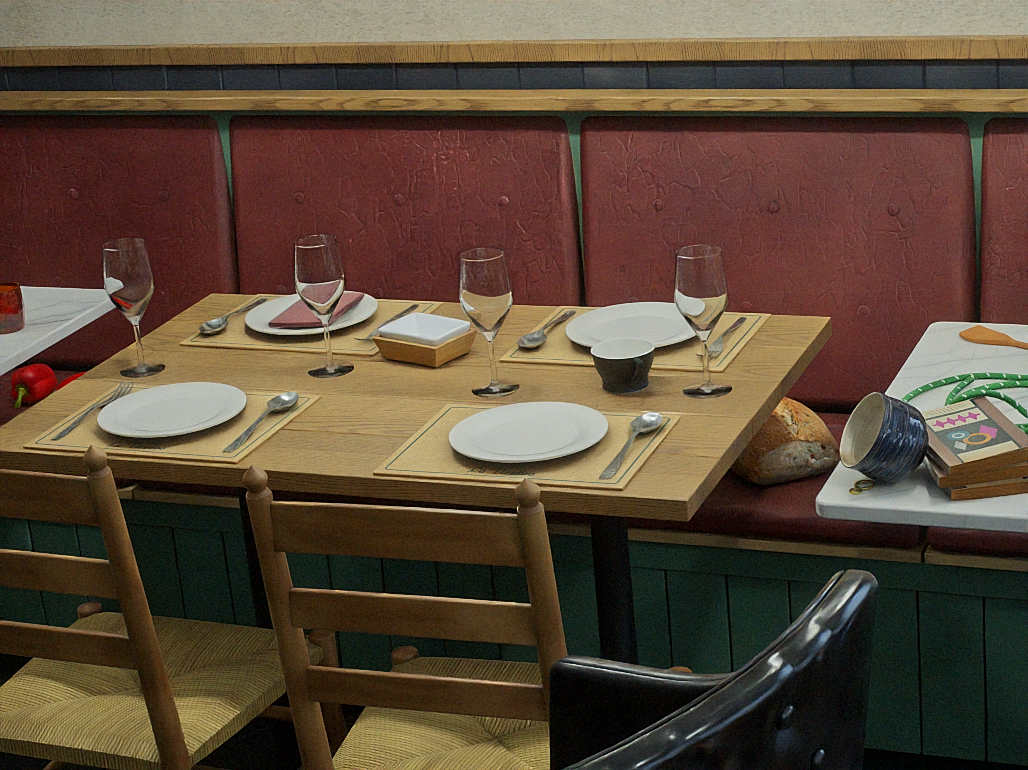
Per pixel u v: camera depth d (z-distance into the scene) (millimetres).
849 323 3617
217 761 3706
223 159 4015
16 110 4104
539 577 2432
